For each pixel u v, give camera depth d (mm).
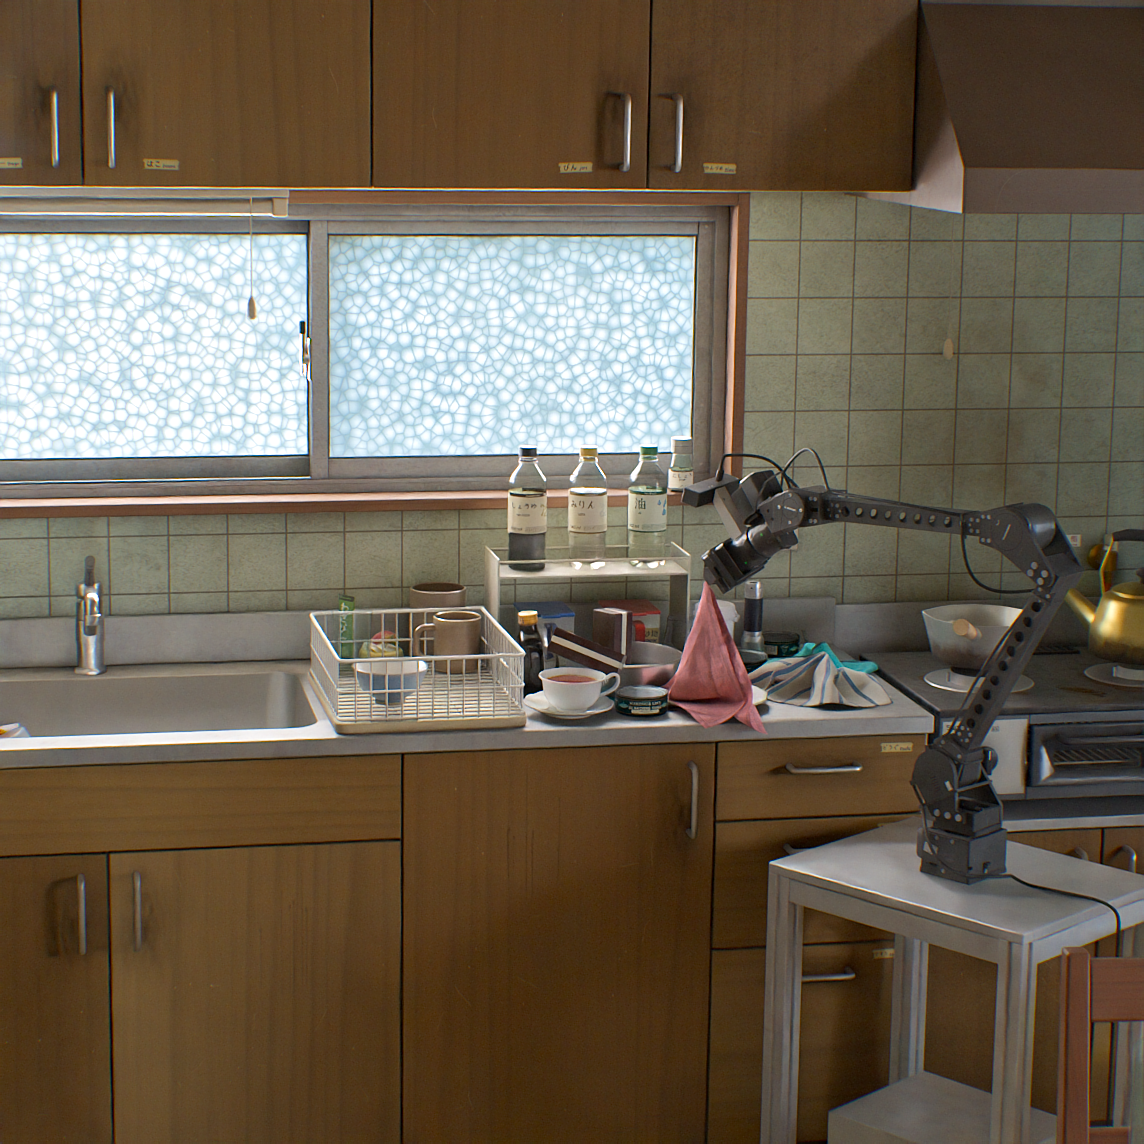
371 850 4037
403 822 4040
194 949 4009
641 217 4542
